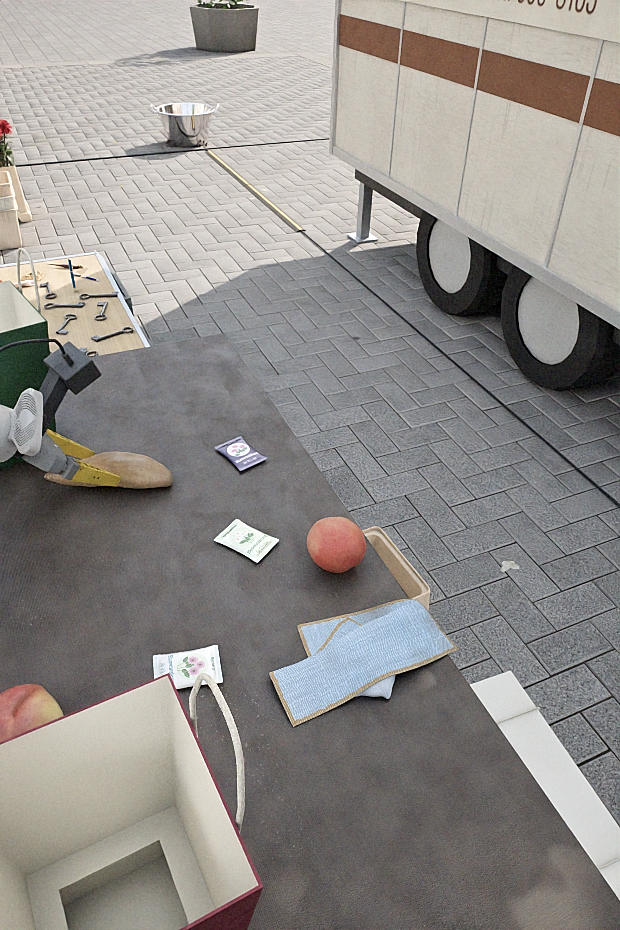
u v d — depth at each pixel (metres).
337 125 3.832
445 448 2.516
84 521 1.024
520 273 2.778
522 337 2.883
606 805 1.501
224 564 0.963
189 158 5.474
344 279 3.682
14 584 0.924
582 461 2.477
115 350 2.354
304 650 0.853
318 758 0.743
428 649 0.851
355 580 0.946
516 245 2.701
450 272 3.255
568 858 0.668
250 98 7.411
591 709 1.689
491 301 3.161
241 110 6.917
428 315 3.370
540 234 2.564
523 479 2.386
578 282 2.444
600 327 2.457
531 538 2.158
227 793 0.710
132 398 1.288
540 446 2.542
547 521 2.221
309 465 1.143
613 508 2.284
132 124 6.338
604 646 1.837
